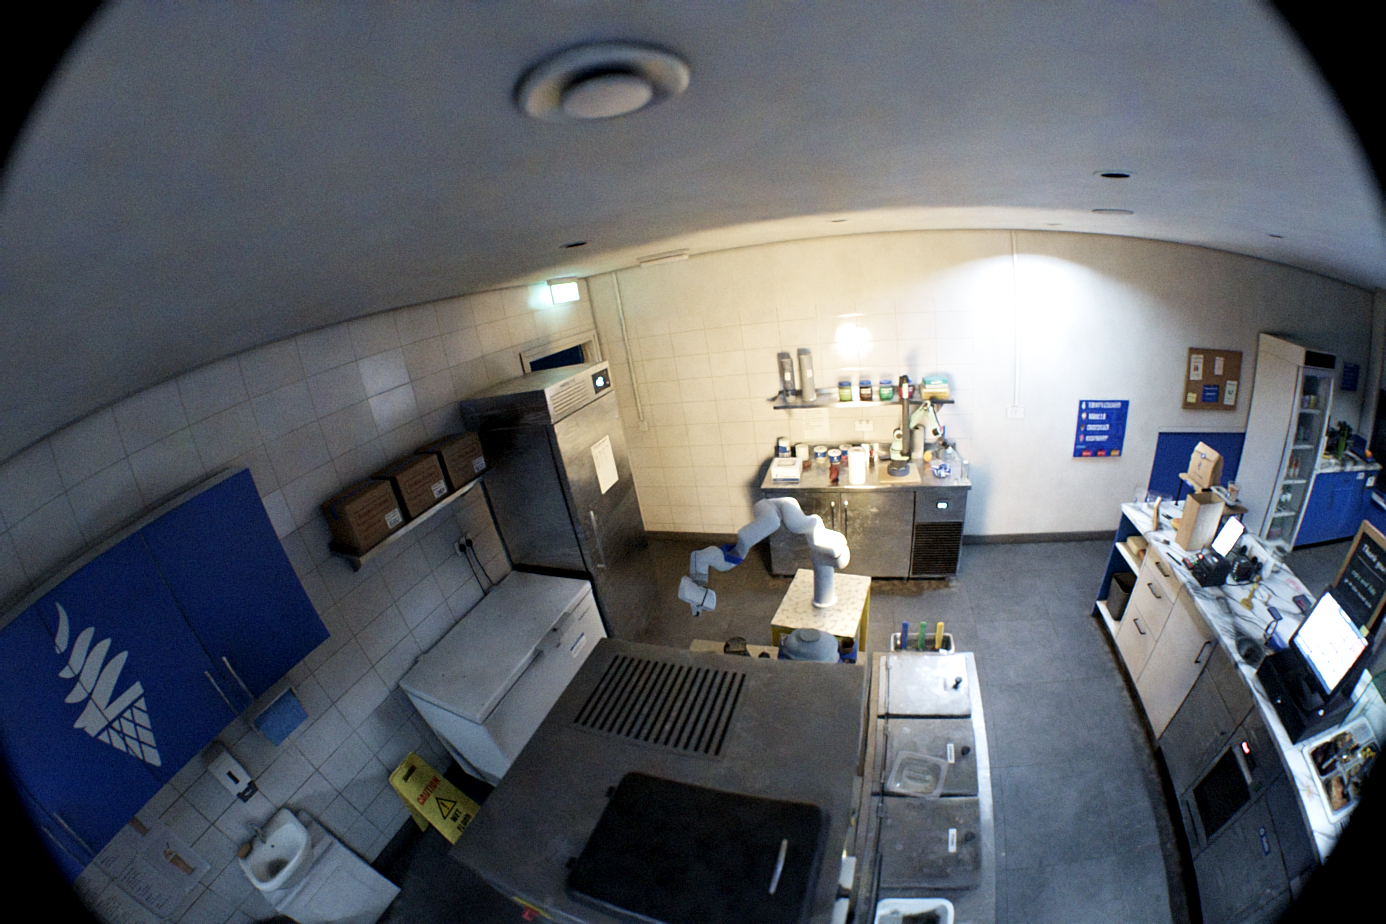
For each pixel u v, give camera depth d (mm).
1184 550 1565
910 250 2894
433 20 202
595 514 2678
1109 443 2812
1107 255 2308
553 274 2808
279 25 126
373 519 1724
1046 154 668
